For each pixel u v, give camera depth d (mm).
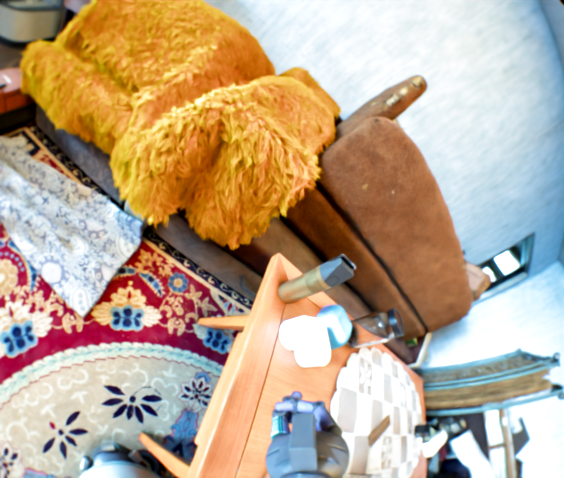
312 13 620
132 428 356
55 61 257
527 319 1117
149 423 398
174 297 693
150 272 670
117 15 280
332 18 620
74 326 396
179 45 389
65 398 275
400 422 458
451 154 930
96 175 567
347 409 340
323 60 796
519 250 1967
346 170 577
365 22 594
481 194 1011
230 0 603
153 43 377
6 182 296
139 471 210
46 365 281
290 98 513
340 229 691
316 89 782
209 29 378
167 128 360
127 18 302
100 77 365
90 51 322
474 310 1789
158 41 377
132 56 370
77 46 303
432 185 542
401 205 589
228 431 185
